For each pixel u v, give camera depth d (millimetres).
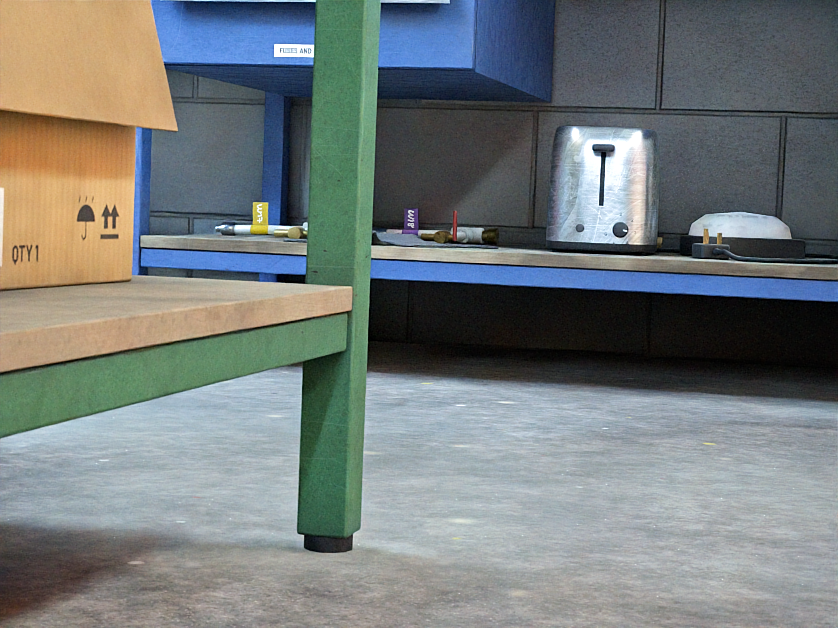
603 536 1365
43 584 1121
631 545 1333
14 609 1051
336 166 1238
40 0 1007
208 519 1371
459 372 2679
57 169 1067
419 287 3198
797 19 3003
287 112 3201
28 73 974
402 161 3194
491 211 3157
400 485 1575
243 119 3268
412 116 3185
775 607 1139
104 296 999
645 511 1488
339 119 1236
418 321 3202
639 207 2509
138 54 1126
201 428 1910
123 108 1086
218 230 2786
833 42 2990
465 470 1680
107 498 1447
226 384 2373
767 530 1420
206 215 3296
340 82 1234
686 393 2497
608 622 1078
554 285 2409
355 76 1231
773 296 2334
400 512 1436
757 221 2649
